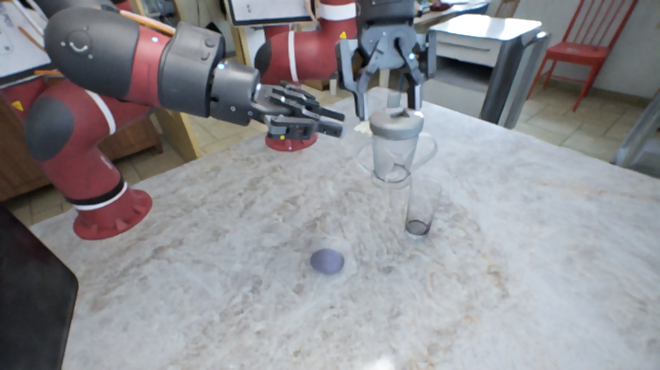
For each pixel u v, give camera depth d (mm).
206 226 821
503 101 1785
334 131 398
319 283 663
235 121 378
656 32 2423
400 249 722
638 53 2551
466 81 1805
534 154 986
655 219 745
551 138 2373
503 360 524
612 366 507
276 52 838
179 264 727
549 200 818
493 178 904
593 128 2449
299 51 831
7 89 600
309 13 798
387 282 655
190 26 349
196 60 340
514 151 1006
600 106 2729
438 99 1941
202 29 352
